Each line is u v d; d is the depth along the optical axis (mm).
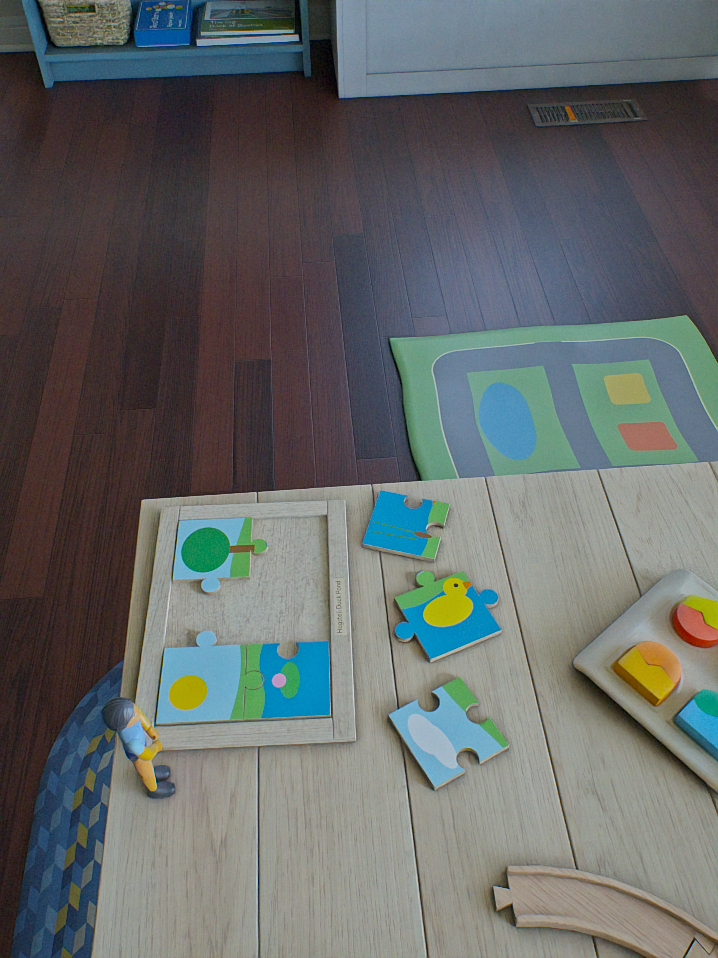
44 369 2039
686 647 889
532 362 2024
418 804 806
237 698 866
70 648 1554
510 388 1971
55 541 1710
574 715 861
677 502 1036
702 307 2160
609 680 864
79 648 1554
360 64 2823
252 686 874
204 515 1020
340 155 2658
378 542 995
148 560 990
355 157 2650
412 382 1981
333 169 2606
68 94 2931
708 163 2599
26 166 2633
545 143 2689
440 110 2834
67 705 1483
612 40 2840
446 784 818
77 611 1605
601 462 1821
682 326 2098
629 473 1067
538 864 770
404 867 770
